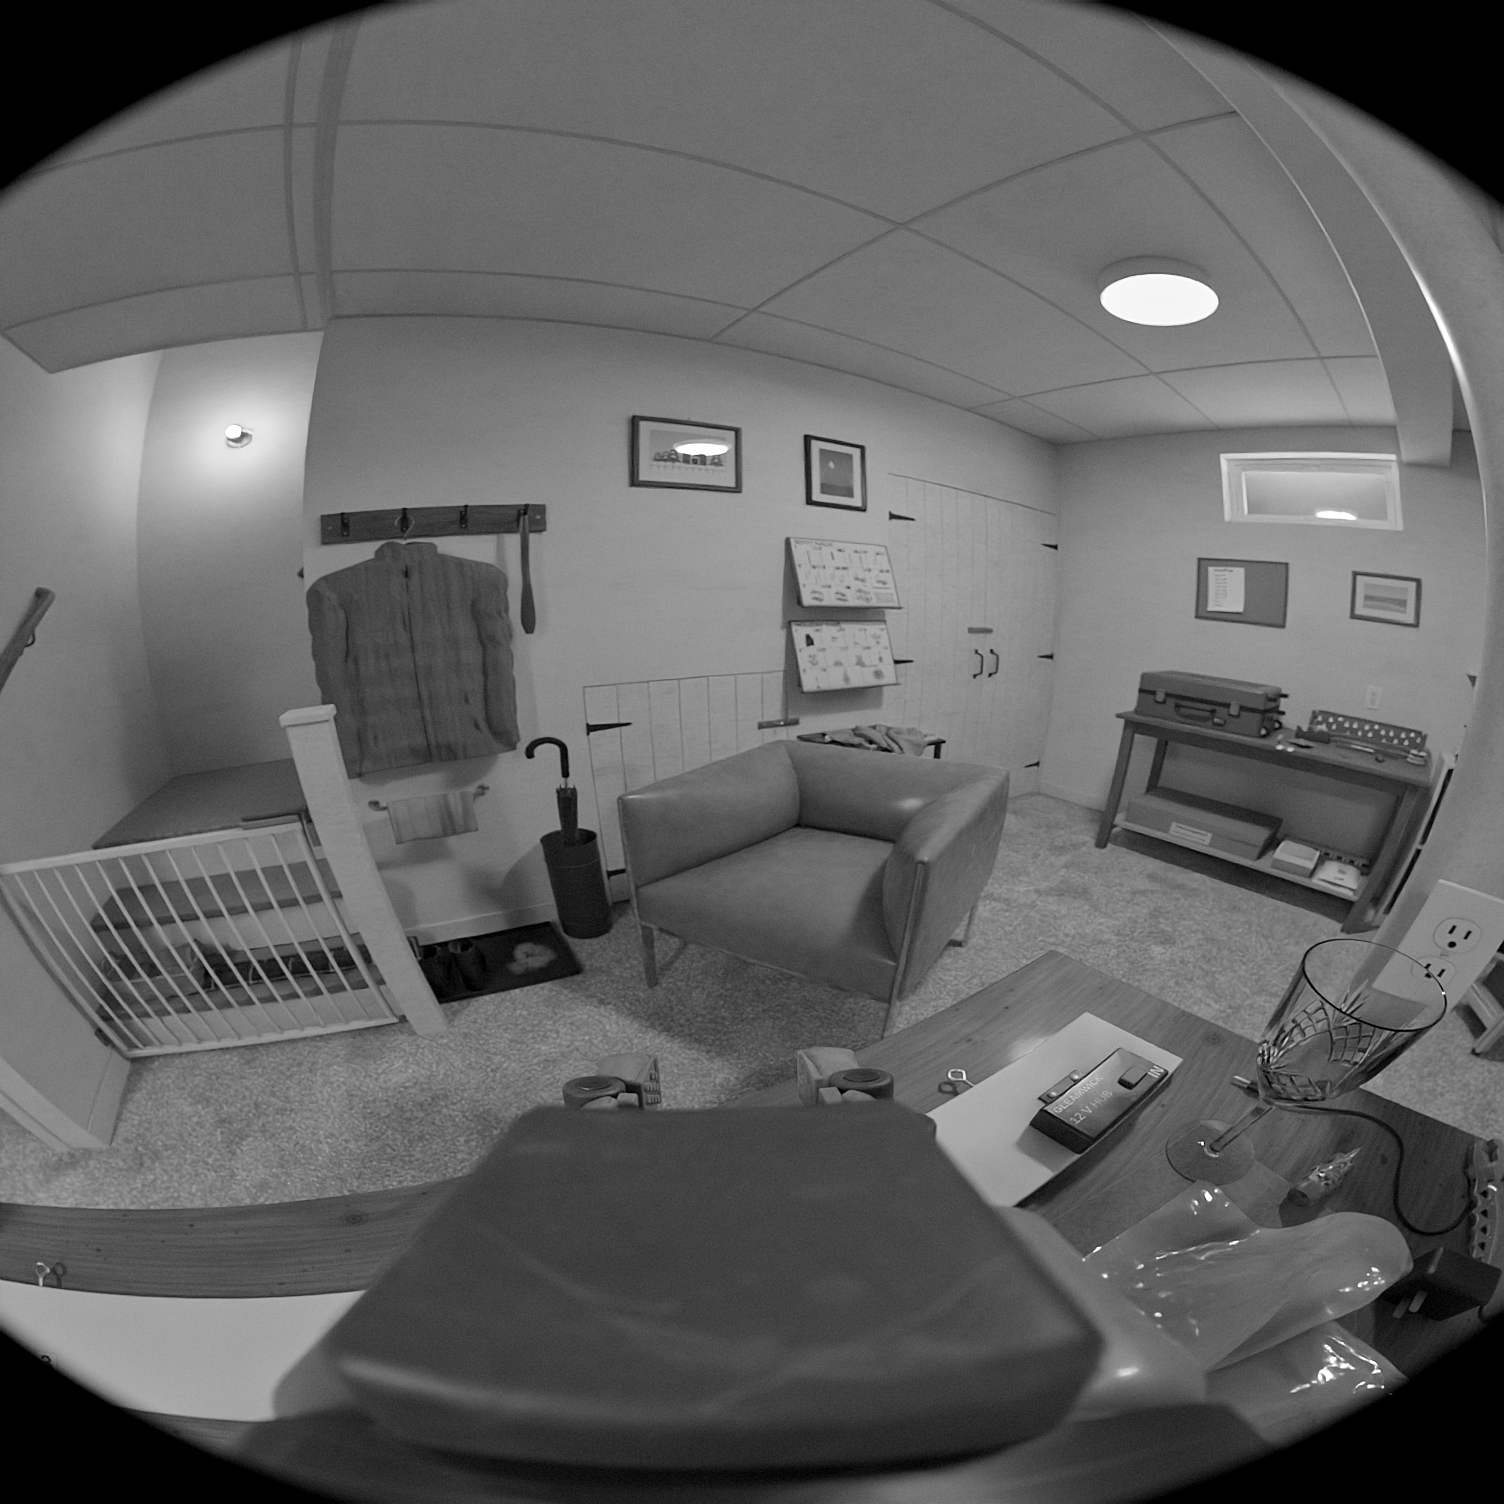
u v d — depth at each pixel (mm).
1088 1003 385
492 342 1166
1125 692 2554
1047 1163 222
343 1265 142
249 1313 80
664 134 398
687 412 1532
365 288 802
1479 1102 456
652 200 633
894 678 2184
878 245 819
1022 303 1024
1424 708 1329
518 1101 1036
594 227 725
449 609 1348
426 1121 931
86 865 1043
